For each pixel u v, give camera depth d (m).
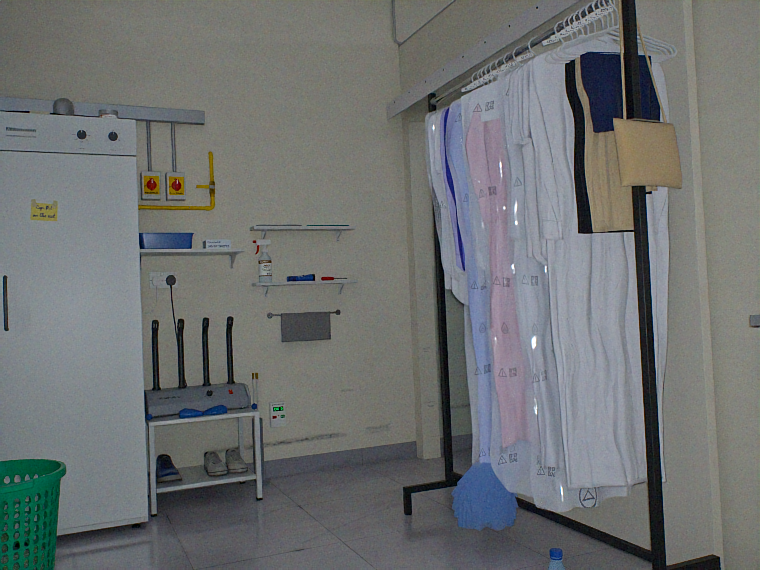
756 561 2.224
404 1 4.517
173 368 3.841
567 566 2.517
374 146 4.386
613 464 2.239
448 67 3.685
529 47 2.621
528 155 2.388
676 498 2.411
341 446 4.209
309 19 4.250
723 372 2.318
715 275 2.336
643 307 2.145
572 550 2.673
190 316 3.889
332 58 4.299
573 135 2.297
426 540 2.856
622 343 2.281
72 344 3.062
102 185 3.140
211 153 3.939
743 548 2.266
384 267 4.376
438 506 3.322
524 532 2.901
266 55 4.132
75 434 3.050
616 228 2.232
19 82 3.599
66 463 3.031
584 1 2.766
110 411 3.111
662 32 2.411
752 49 2.187
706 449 2.291
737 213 2.253
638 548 2.203
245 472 3.625
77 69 3.713
